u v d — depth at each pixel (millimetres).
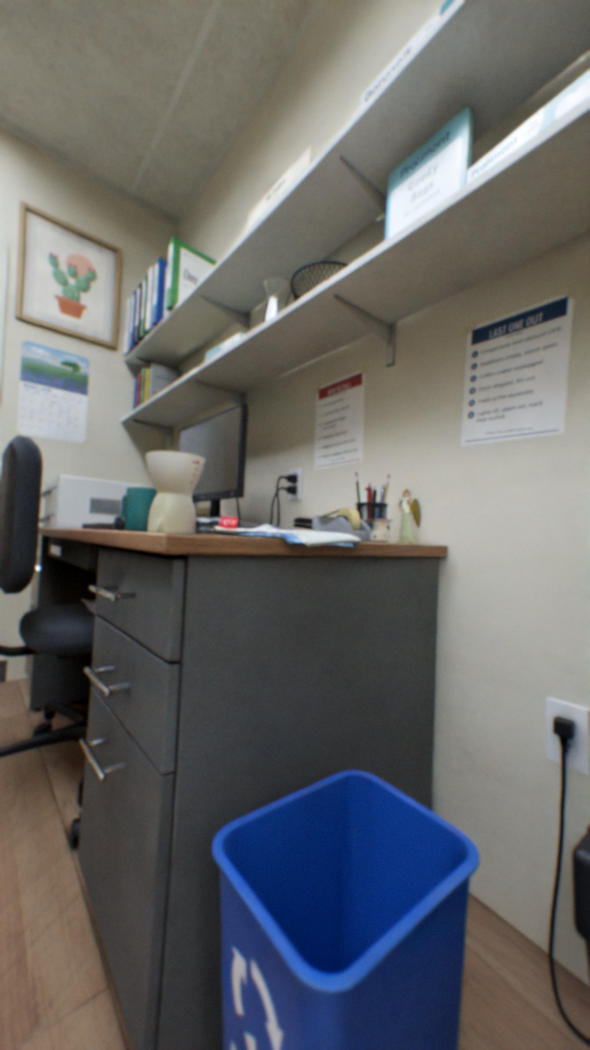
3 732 1492
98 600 862
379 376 1179
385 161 1028
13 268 1997
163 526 684
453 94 882
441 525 1000
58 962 734
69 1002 678
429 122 936
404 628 887
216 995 606
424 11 1139
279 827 585
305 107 1534
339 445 1290
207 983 597
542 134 624
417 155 934
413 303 1032
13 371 1992
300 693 705
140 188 2256
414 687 910
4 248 1967
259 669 652
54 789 1181
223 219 2013
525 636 838
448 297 1001
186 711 575
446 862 558
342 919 648
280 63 1657
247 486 1699
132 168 2141
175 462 685
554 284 835
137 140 1995
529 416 855
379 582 835
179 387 1704
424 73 847
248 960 450
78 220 2174
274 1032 413
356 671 793
